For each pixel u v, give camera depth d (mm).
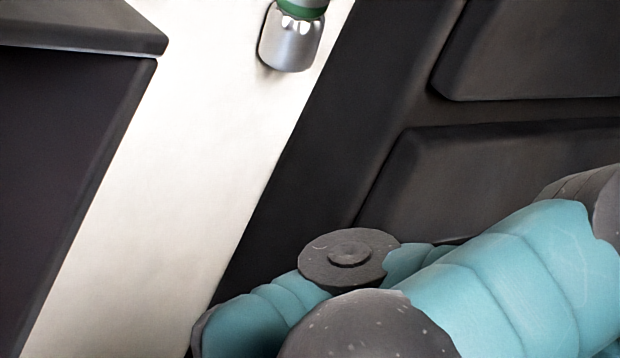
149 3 297
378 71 342
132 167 326
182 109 326
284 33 319
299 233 360
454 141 347
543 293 148
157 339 378
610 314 152
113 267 344
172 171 338
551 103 392
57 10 199
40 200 224
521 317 147
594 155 408
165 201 343
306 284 188
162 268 359
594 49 367
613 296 151
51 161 222
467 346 145
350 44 347
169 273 363
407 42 336
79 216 221
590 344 152
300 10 316
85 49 200
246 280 373
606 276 151
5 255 229
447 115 354
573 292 149
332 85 351
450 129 351
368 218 348
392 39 339
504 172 372
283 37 320
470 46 327
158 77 314
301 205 359
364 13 344
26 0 196
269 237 367
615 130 412
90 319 350
